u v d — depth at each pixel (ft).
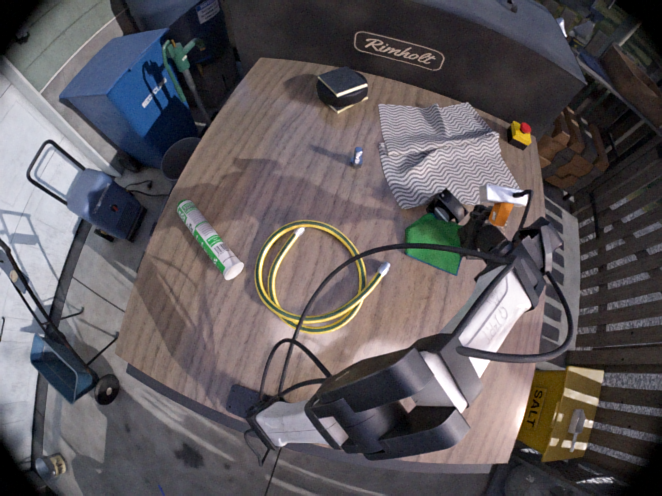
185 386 1.679
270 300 1.826
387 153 2.299
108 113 3.086
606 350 3.187
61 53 2.315
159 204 4.995
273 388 1.722
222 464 3.577
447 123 2.466
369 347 1.833
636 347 2.570
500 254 0.989
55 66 2.334
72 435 3.276
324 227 1.977
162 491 3.006
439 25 1.949
